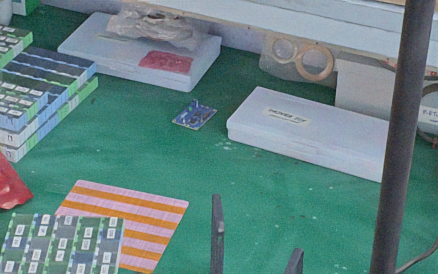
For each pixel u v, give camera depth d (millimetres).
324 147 1654
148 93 1839
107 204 1583
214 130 1750
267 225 1552
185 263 1481
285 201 1600
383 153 1644
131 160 1677
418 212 1584
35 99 1697
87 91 1825
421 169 1673
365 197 1612
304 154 1663
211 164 1673
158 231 1534
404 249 1515
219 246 1341
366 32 1440
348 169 1653
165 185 1626
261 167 1669
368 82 1748
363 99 1769
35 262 1443
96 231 1507
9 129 1664
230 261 1486
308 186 1631
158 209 1576
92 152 1693
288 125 1702
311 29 1471
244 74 1897
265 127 1696
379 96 1754
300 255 1281
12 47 1833
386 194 762
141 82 1868
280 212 1578
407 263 1471
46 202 1586
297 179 1645
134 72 1860
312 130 1692
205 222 1555
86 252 1465
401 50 700
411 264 1471
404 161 744
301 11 1462
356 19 1434
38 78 1790
